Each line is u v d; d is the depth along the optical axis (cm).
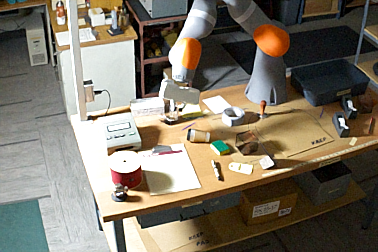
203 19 234.6
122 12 376.0
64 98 380.2
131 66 376.1
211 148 237.0
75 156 351.7
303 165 228.0
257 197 268.7
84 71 361.9
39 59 457.9
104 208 197.6
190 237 263.9
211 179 217.7
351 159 362.3
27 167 335.7
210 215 281.1
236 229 271.9
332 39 539.3
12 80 436.1
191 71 230.7
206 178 218.2
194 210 218.6
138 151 231.5
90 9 378.5
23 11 486.7
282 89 272.0
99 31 366.9
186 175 218.6
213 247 260.0
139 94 428.7
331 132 251.1
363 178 343.1
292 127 253.4
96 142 235.7
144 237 262.2
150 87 412.0
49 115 393.4
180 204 206.9
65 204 307.8
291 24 564.4
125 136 229.8
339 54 509.2
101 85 373.4
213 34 534.1
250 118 259.8
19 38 509.7
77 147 360.9
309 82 293.0
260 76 267.2
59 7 366.7
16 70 451.9
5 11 418.5
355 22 584.1
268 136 246.2
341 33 554.0
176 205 206.2
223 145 235.6
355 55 509.7
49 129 377.2
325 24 573.5
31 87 428.0
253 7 250.0
